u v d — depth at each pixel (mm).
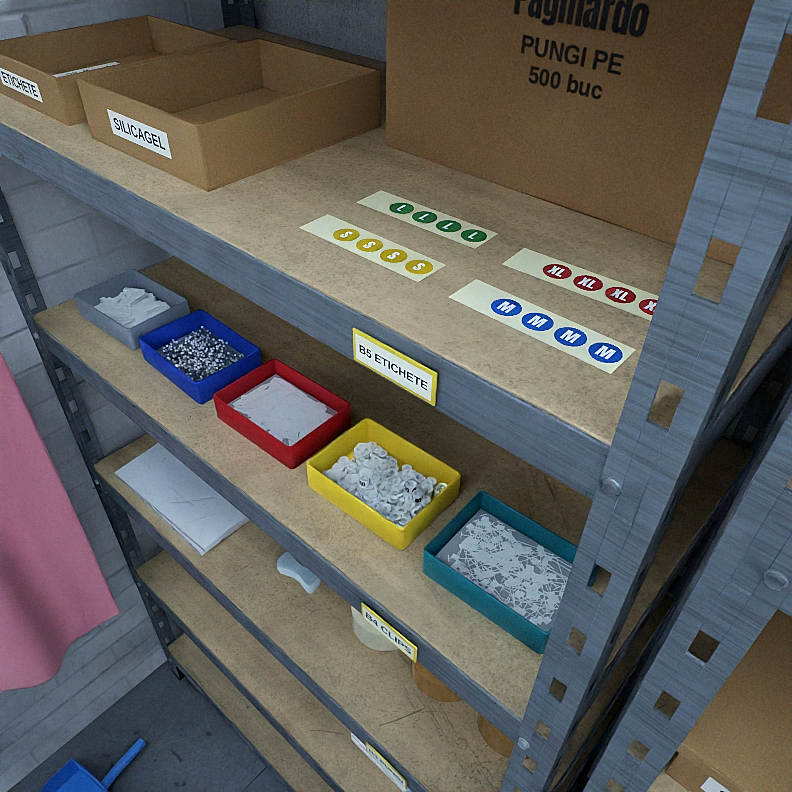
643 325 458
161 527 1186
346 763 1219
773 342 448
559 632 482
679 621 392
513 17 542
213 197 603
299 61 778
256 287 539
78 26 970
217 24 1130
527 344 439
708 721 536
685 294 291
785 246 278
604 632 446
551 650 500
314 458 785
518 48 552
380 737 919
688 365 307
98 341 1020
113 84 697
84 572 1220
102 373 961
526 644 648
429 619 672
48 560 1150
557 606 667
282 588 1096
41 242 1071
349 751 1235
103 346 1010
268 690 1319
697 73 471
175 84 749
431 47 608
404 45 626
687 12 457
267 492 796
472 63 587
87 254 1139
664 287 296
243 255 529
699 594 371
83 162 660
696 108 483
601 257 530
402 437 870
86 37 889
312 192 615
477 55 580
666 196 529
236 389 896
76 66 896
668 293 296
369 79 704
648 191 537
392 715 942
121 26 916
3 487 1020
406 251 532
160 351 976
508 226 569
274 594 1087
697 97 479
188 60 748
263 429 821
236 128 604
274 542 1165
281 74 809
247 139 619
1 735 1499
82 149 686
